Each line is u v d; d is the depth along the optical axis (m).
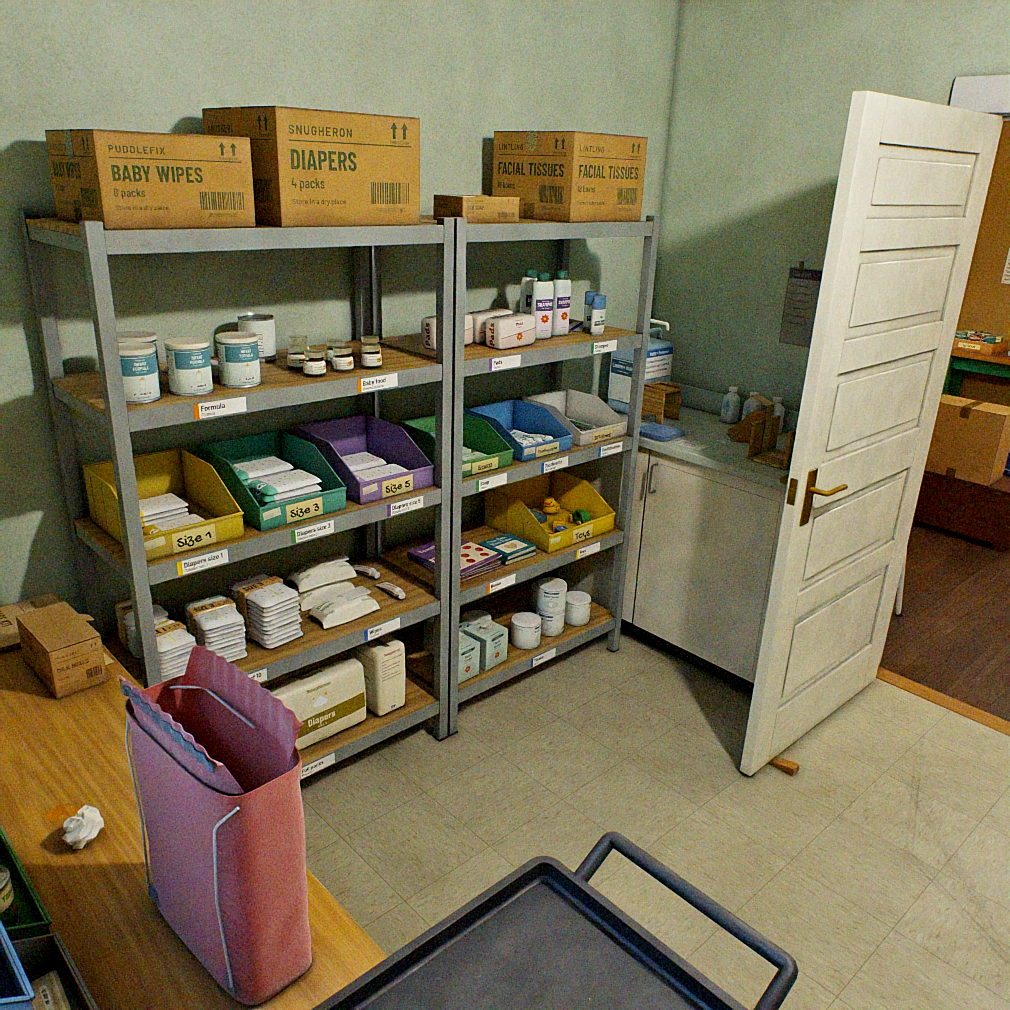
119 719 1.760
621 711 3.137
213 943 1.174
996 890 2.403
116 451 1.895
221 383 2.140
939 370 2.894
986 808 2.719
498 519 3.269
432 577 2.892
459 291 2.421
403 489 2.546
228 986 1.171
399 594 2.719
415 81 2.660
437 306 2.418
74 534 2.299
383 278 2.790
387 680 2.740
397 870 2.391
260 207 2.084
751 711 2.738
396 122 2.172
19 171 2.017
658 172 3.554
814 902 2.339
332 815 2.583
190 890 1.184
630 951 1.173
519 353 2.656
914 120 2.263
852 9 2.896
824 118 3.045
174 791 1.134
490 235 2.441
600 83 3.189
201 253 2.364
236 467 2.453
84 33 2.025
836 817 2.655
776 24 3.095
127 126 2.146
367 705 2.804
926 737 3.057
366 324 2.727
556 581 3.306
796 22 3.041
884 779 2.833
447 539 2.676
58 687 1.811
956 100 2.710
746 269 3.400
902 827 2.624
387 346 2.681
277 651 2.420
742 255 3.399
